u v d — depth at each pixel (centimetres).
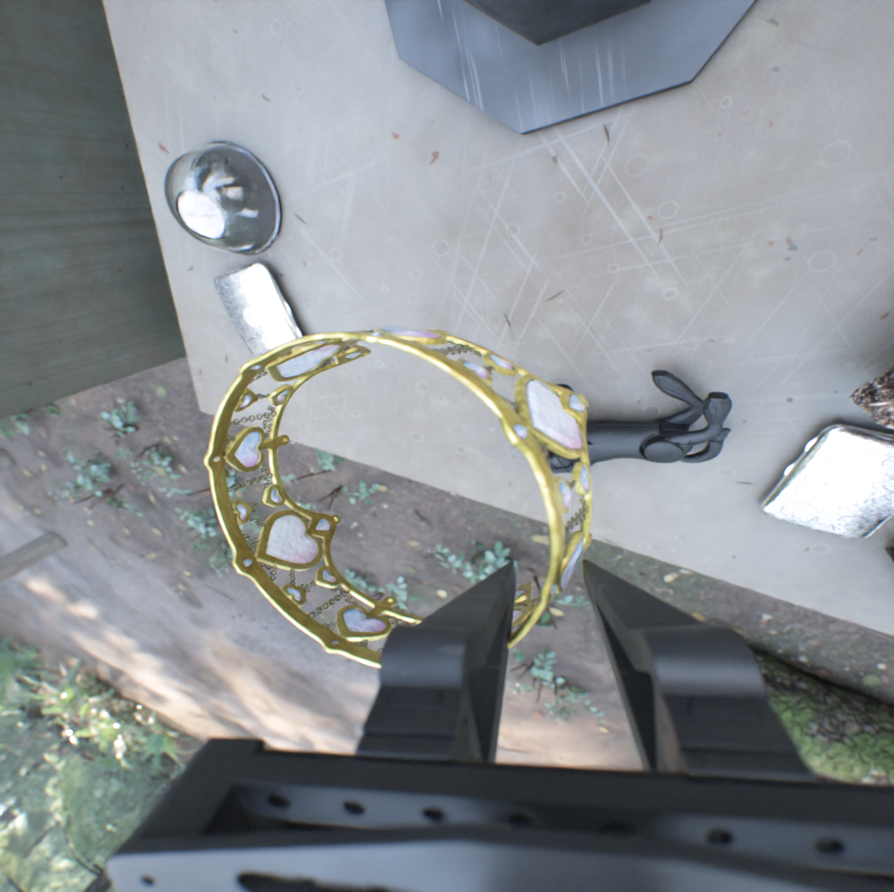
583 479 15.7
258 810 9.0
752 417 31.0
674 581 161.7
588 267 29.7
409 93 28.0
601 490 38.9
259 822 10.2
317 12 27.5
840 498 29.9
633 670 13.2
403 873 6.6
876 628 36.3
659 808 7.4
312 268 37.4
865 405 23.6
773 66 21.8
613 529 40.7
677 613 12.2
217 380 49.7
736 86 22.6
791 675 152.8
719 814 7.2
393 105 28.7
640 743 11.8
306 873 6.9
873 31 20.1
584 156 26.5
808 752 143.9
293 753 9.6
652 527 39.0
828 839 7.2
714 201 25.4
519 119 25.9
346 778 8.6
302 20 28.0
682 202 26.0
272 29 28.9
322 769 8.8
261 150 33.5
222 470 20.8
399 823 8.4
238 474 227.7
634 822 7.5
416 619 21.7
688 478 35.2
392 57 27.3
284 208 35.4
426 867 6.4
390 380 40.8
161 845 7.6
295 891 7.3
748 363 29.3
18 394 47.0
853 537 31.5
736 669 9.3
